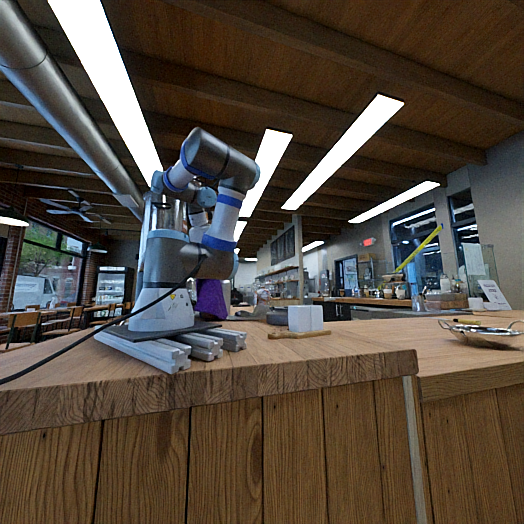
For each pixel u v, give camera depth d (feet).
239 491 0.868
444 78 6.395
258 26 4.711
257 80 6.636
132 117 6.382
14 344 7.465
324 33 5.228
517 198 8.819
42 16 5.085
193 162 1.315
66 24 4.177
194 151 1.267
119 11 5.002
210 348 1.015
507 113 7.128
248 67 6.253
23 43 4.131
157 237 1.342
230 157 1.401
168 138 9.091
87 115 6.138
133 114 6.275
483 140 9.300
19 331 11.482
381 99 5.828
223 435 0.883
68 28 4.240
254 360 1.019
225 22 4.639
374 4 4.902
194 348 1.101
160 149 9.614
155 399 0.824
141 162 8.563
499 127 8.572
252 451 0.905
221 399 0.890
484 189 9.897
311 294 27.122
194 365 0.952
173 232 1.378
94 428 0.769
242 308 4.622
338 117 7.619
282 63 6.149
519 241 8.720
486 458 1.257
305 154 9.409
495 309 5.256
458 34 5.479
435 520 1.101
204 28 5.330
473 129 8.671
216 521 0.830
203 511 0.823
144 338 1.026
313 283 28.775
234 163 1.432
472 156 9.562
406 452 1.112
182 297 1.362
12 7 3.796
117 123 6.603
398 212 15.000
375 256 16.865
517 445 1.343
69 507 0.718
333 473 0.988
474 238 21.321
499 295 5.834
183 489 0.816
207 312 2.364
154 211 2.863
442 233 12.051
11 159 9.624
